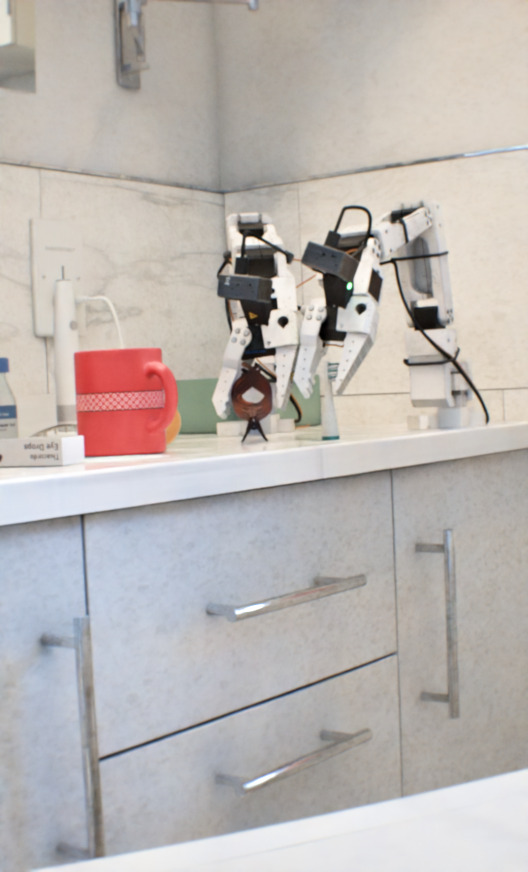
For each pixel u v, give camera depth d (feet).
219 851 1.375
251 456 3.675
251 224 4.869
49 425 5.235
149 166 5.883
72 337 4.792
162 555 3.460
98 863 1.348
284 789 3.876
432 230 4.782
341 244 4.394
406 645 4.468
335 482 4.133
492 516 5.012
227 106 6.263
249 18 6.163
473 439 4.755
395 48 5.702
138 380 3.814
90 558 3.240
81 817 3.181
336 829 1.430
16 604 3.035
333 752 3.832
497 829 1.396
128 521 3.357
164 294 5.899
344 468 4.056
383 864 1.311
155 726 3.416
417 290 4.898
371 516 4.301
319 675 4.038
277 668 3.861
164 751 3.442
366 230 4.421
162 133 5.960
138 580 3.381
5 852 2.972
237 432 5.067
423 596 4.569
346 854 1.347
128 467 3.272
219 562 3.653
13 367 5.149
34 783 3.058
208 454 3.716
